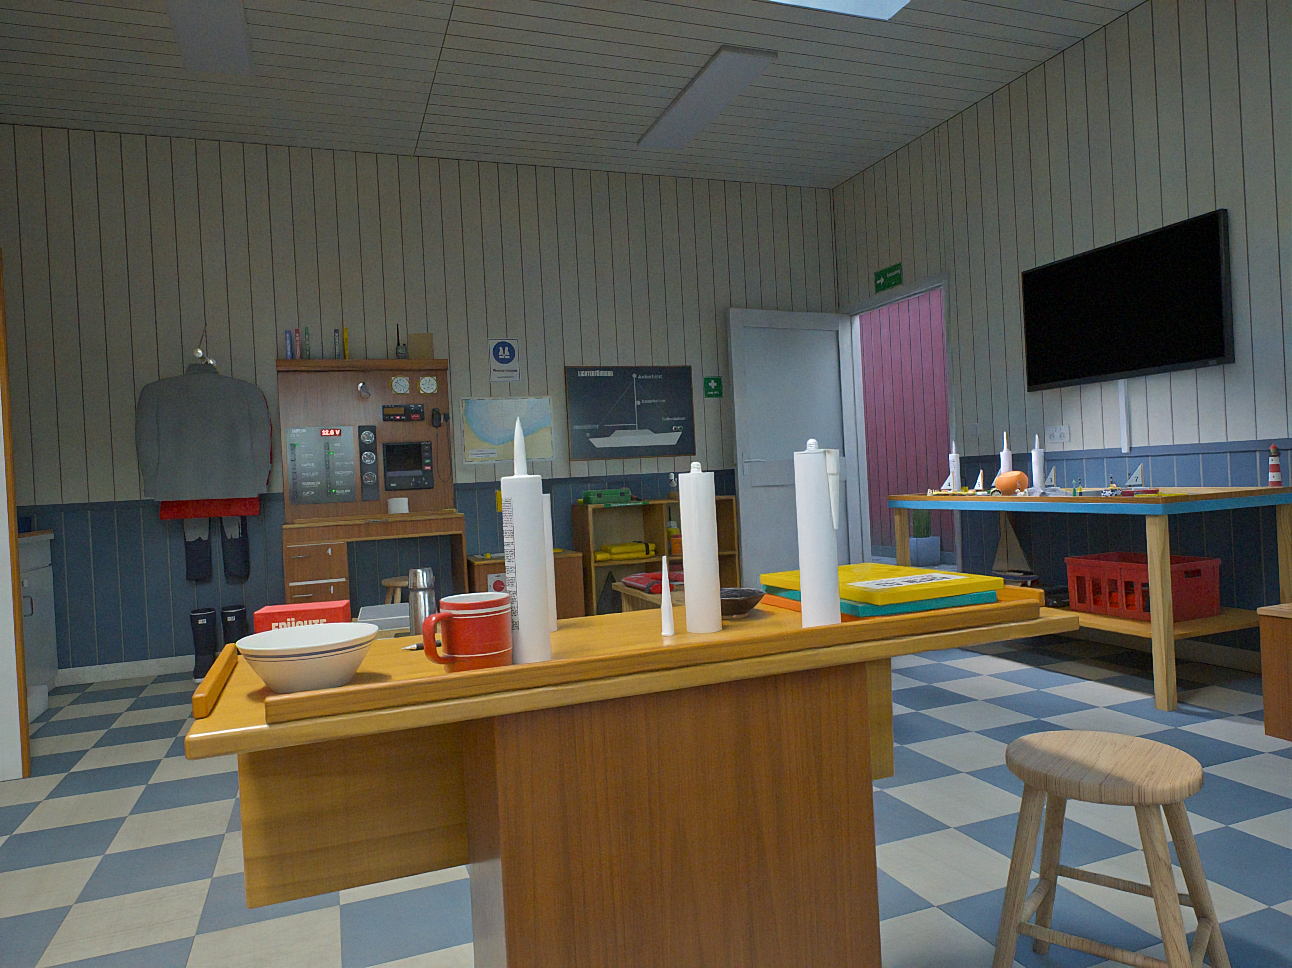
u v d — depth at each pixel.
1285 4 3.340
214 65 3.964
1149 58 3.888
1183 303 3.738
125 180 4.708
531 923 0.973
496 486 5.390
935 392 7.904
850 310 6.141
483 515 5.366
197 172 4.833
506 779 0.965
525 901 0.971
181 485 4.476
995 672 3.811
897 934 1.736
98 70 4.016
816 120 5.034
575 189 5.607
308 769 1.226
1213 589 3.447
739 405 5.712
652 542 5.583
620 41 4.003
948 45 4.207
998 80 4.627
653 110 4.777
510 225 5.453
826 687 1.113
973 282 4.998
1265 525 3.513
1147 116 3.912
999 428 4.864
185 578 4.782
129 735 3.525
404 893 2.023
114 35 3.725
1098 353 4.158
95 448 4.639
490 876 1.042
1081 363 4.254
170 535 4.760
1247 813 2.218
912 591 1.144
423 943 1.797
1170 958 1.263
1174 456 3.874
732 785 1.063
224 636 4.648
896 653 1.068
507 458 5.418
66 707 4.074
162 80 4.142
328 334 5.063
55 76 4.049
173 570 4.762
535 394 5.493
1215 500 3.169
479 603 0.965
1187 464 3.817
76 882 2.177
